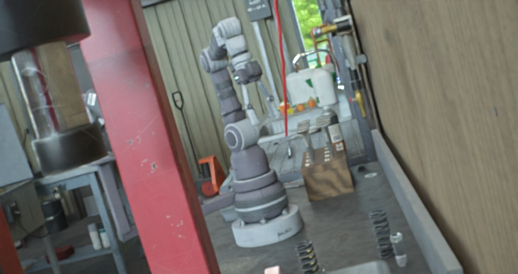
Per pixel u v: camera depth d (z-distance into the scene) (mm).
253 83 7118
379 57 1409
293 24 6755
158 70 592
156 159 580
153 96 570
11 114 7531
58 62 408
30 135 7336
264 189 1424
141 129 576
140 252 5058
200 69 7192
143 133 577
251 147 1446
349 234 1322
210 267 595
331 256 1222
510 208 516
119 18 561
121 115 576
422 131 977
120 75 570
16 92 7265
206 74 7164
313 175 1668
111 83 572
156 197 586
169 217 588
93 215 7534
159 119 573
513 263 557
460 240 863
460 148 680
